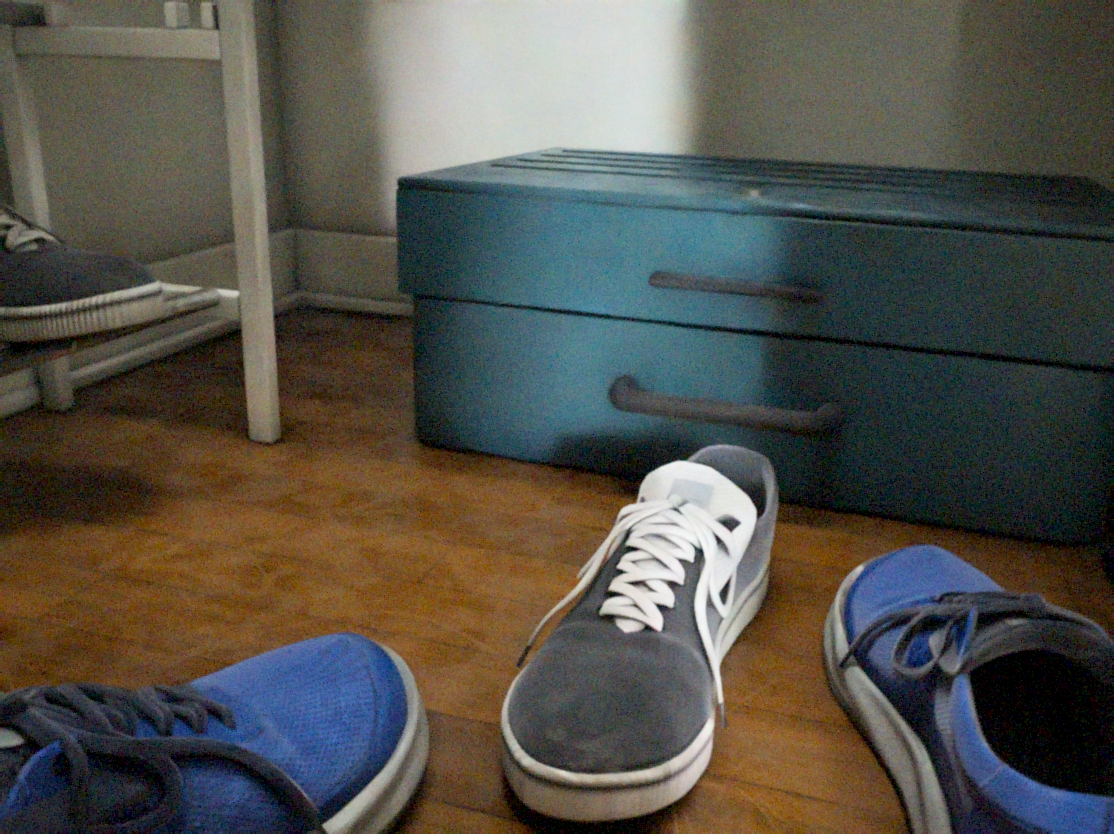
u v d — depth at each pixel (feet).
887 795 1.452
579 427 2.538
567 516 2.321
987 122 3.287
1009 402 2.184
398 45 3.820
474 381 2.596
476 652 1.773
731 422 2.260
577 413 2.528
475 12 3.693
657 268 2.349
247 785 1.184
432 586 1.992
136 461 2.557
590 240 2.381
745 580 1.810
